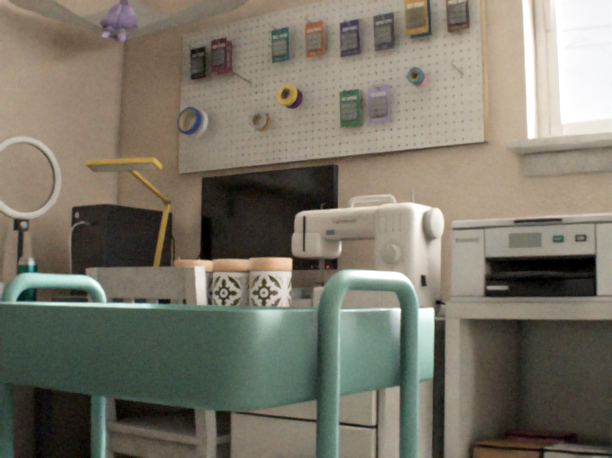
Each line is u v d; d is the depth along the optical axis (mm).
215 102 2834
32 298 2415
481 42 2284
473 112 2283
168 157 2974
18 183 2741
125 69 3149
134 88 3110
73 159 2944
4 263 2680
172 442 1986
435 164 2364
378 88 2433
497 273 1681
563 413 2070
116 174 3115
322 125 2571
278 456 1817
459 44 2323
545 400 2101
